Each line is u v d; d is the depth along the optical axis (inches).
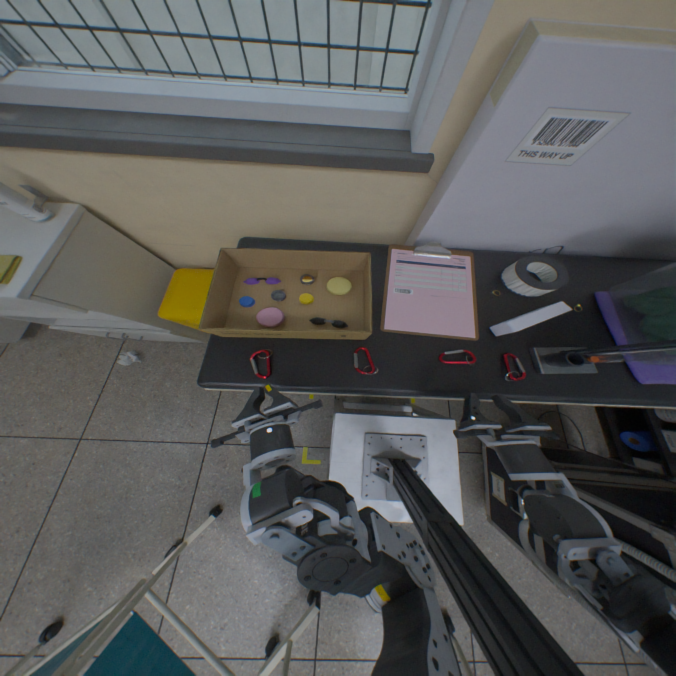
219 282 17.62
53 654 26.11
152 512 40.53
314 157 17.23
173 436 45.03
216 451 44.37
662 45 9.74
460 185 16.95
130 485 41.85
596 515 9.56
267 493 9.01
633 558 21.61
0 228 22.06
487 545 40.66
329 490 11.21
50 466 42.44
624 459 44.16
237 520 40.58
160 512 40.57
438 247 22.02
